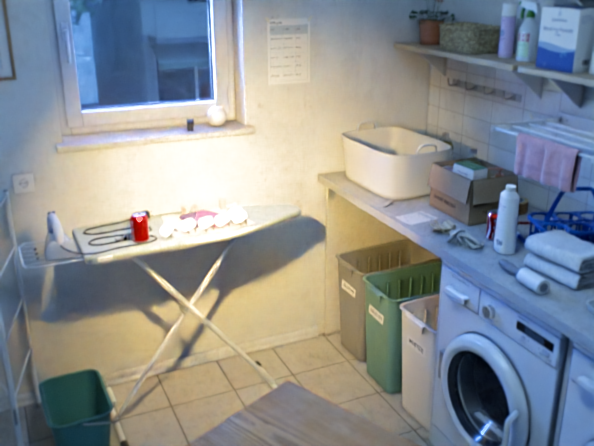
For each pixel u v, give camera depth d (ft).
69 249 8.165
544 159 7.621
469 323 8.059
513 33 8.923
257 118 10.340
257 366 10.293
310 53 10.373
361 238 11.772
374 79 10.981
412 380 9.697
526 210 9.327
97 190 9.658
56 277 9.801
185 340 11.017
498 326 7.542
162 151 9.879
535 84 9.031
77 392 9.653
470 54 9.397
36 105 8.969
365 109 11.085
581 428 6.635
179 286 10.670
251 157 10.500
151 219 9.341
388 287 10.697
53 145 9.216
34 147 9.122
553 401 6.956
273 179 10.778
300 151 10.825
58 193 9.443
